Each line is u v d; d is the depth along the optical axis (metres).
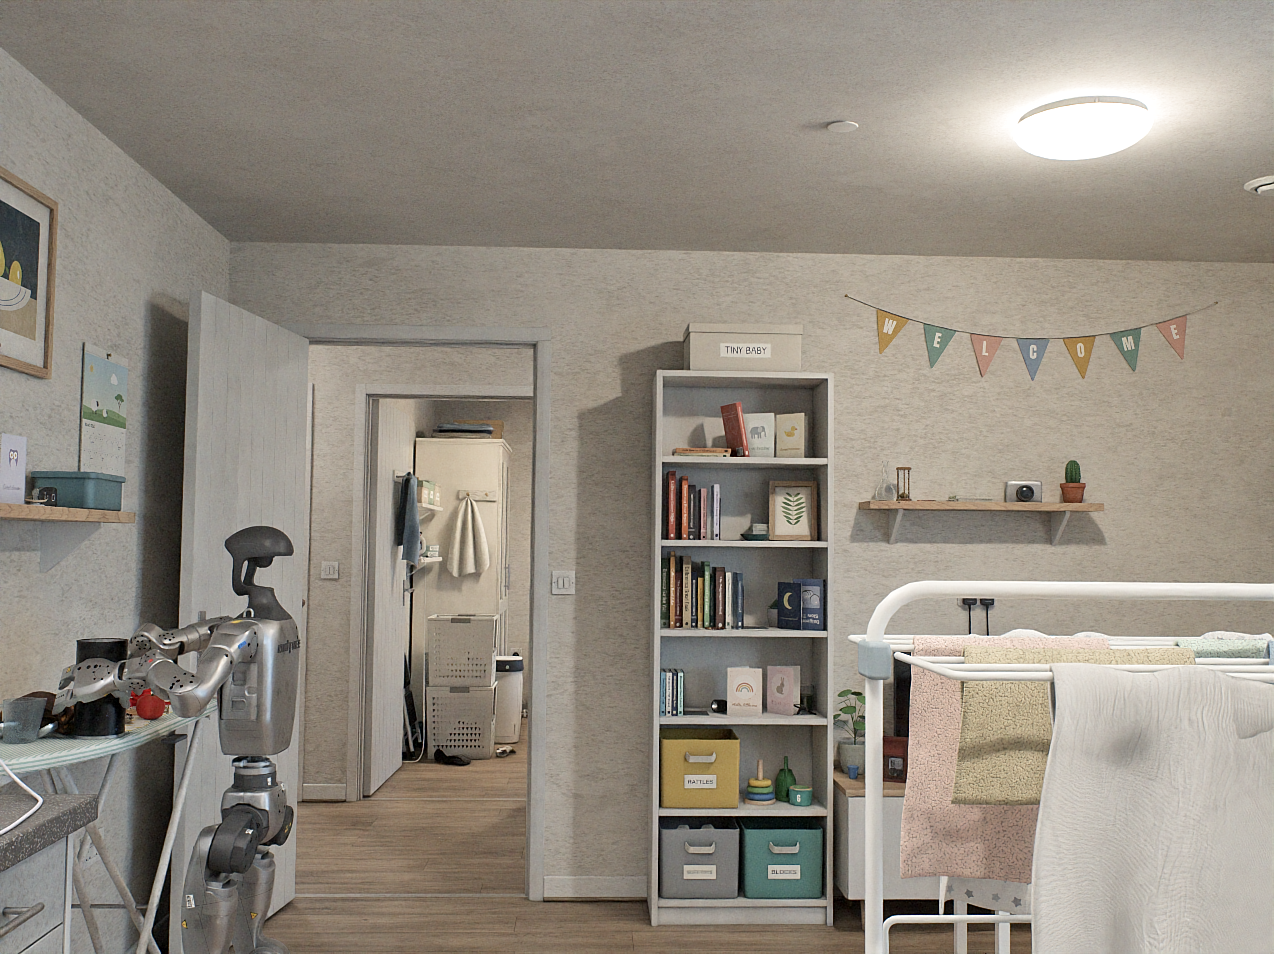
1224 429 4.643
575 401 4.543
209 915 2.446
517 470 9.412
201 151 3.480
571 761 4.466
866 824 1.117
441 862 4.934
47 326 2.971
